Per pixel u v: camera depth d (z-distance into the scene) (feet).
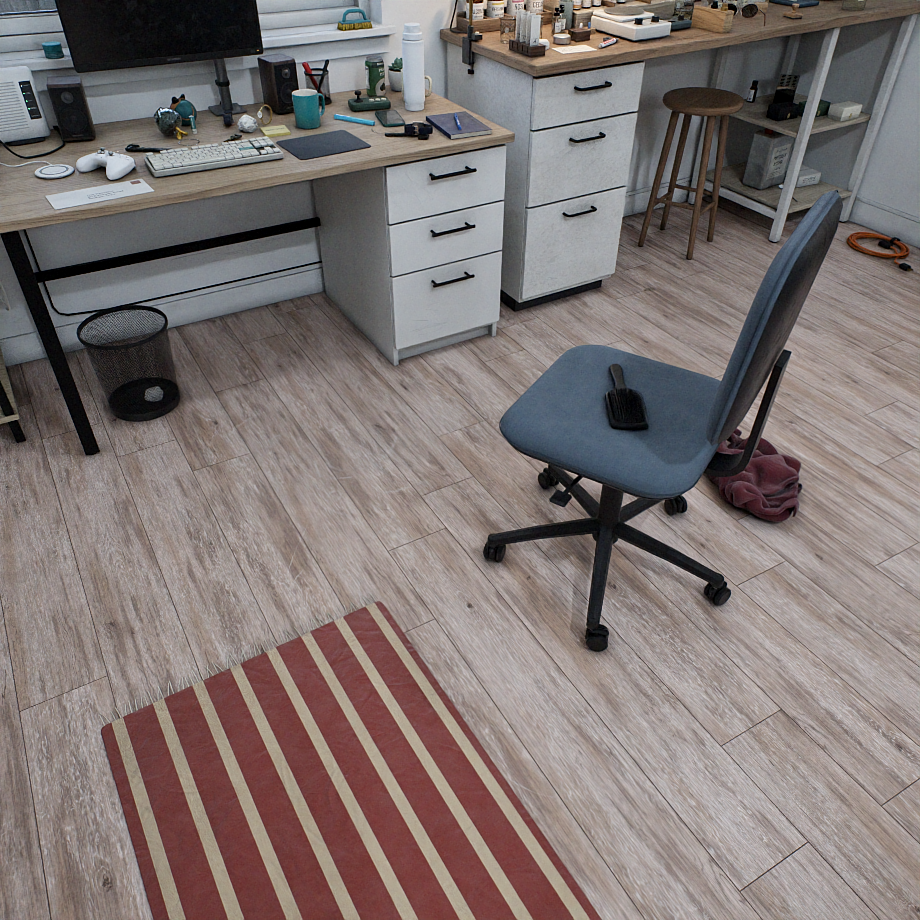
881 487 7.508
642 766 5.281
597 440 5.418
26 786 5.174
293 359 9.248
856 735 5.480
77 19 7.094
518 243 9.529
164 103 8.456
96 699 5.671
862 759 5.343
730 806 5.078
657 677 5.826
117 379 8.557
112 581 6.540
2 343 8.917
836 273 11.045
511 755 5.335
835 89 12.089
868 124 11.575
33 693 5.713
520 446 5.526
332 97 9.072
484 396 8.670
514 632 6.138
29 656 5.962
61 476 7.579
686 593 6.461
